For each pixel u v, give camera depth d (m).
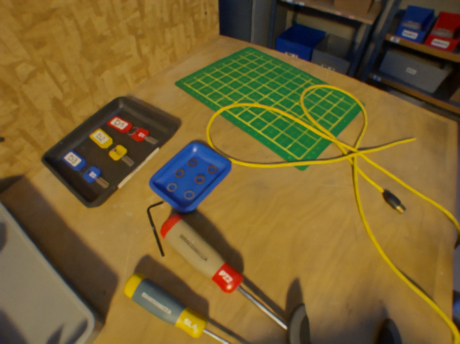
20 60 0.266
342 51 1.901
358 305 0.231
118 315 0.225
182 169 0.335
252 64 0.501
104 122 0.394
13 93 0.275
